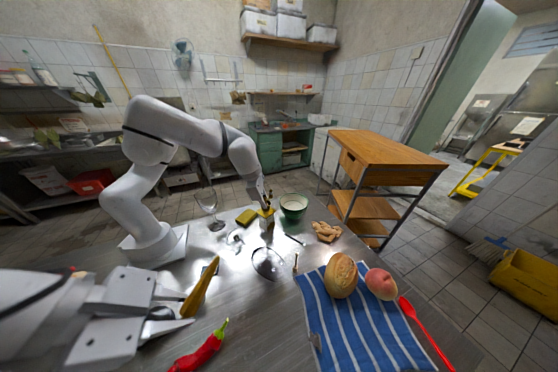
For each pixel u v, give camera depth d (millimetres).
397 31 1684
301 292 446
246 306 418
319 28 2104
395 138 1964
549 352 895
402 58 1701
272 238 615
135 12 1591
